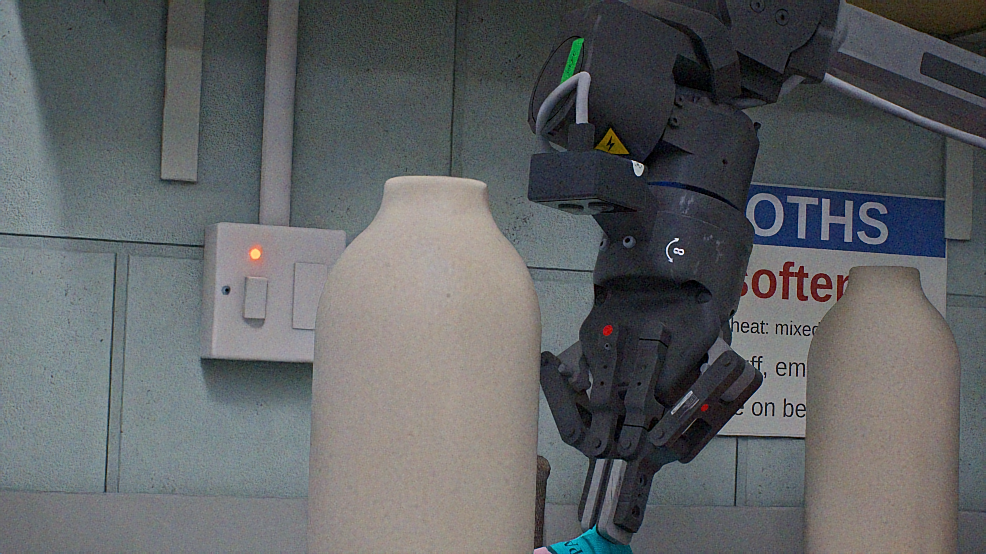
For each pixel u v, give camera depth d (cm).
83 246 141.6
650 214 110.5
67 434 140.7
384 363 84.4
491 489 84.8
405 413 84.0
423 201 86.9
